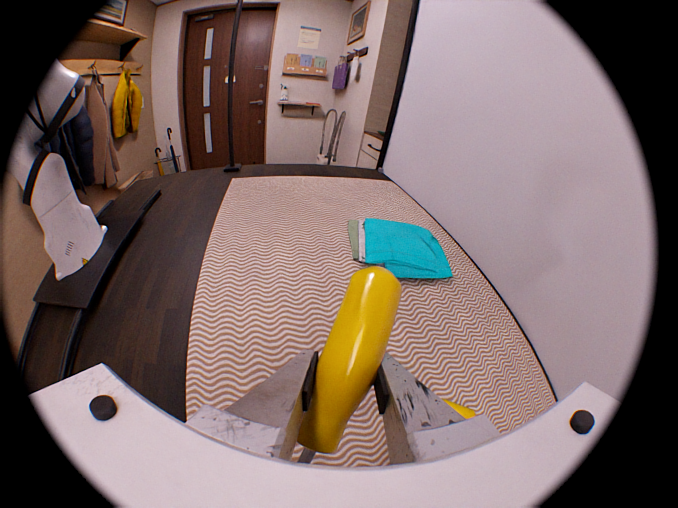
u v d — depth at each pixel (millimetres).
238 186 518
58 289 122
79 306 133
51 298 102
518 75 159
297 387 57
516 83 175
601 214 89
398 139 653
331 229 413
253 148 2028
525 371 186
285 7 834
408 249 348
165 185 499
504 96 221
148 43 562
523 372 186
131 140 972
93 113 385
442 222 513
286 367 70
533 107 166
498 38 140
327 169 711
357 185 625
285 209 449
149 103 1051
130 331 171
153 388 133
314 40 1184
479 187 370
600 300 90
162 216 373
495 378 188
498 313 289
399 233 383
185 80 1167
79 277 164
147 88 917
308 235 387
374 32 796
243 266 304
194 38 859
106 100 488
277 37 1085
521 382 172
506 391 167
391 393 53
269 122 1741
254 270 302
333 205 494
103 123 491
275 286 285
